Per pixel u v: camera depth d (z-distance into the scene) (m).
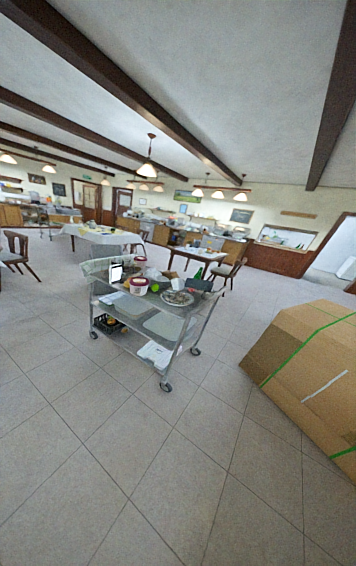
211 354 1.568
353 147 1.926
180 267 3.890
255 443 0.983
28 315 1.684
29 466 0.773
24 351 1.309
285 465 0.911
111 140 2.940
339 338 0.930
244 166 3.188
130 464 0.827
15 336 1.426
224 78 1.267
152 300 0.977
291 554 0.664
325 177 3.072
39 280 2.301
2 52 1.363
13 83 1.756
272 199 4.161
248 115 1.658
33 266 2.756
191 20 0.922
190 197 5.192
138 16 0.945
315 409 1.016
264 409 1.172
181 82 1.374
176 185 5.310
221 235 4.616
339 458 0.932
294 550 0.673
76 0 0.916
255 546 0.669
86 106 1.973
